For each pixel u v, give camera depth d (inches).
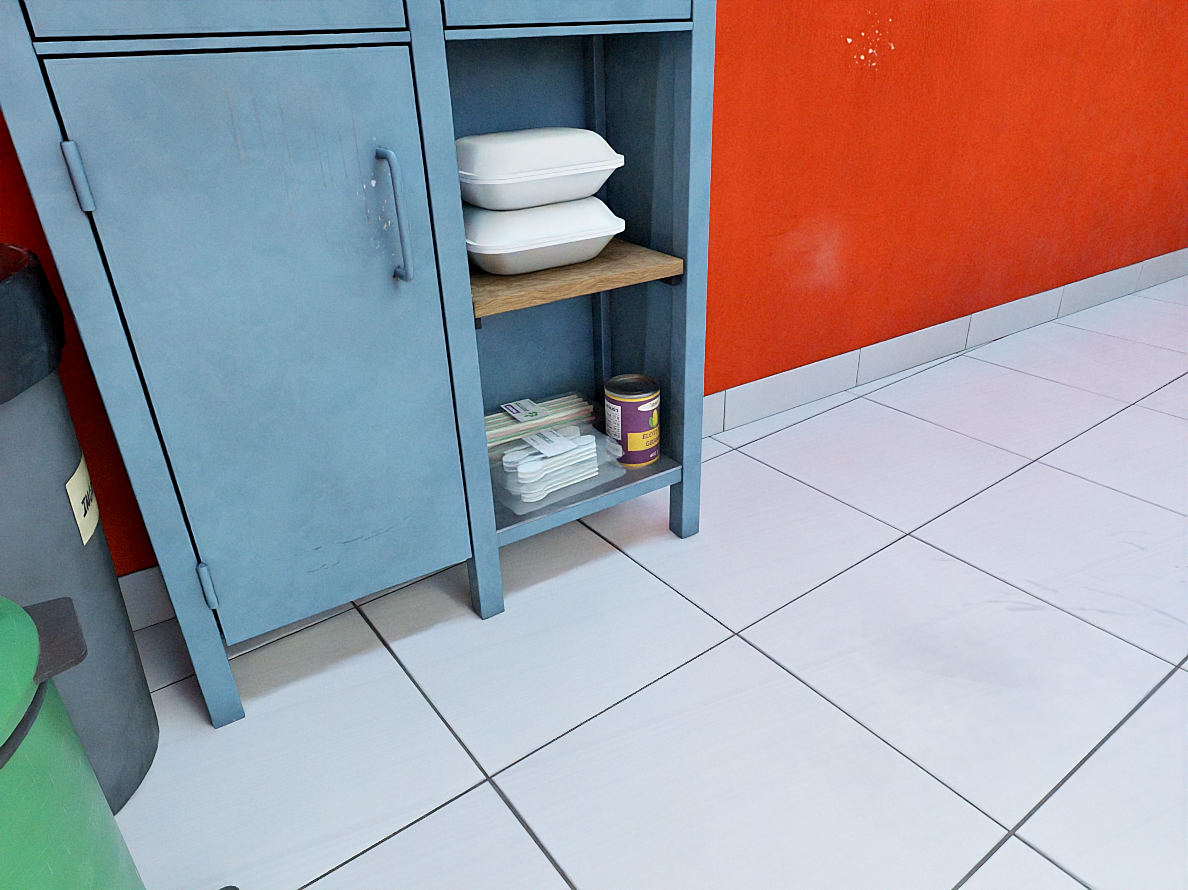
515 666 37.02
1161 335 71.60
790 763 31.72
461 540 37.36
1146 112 71.30
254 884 27.95
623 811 30.03
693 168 36.54
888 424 57.82
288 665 37.58
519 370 46.05
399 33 27.87
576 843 28.92
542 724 33.89
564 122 41.86
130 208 25.57
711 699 34.84
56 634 18.29
